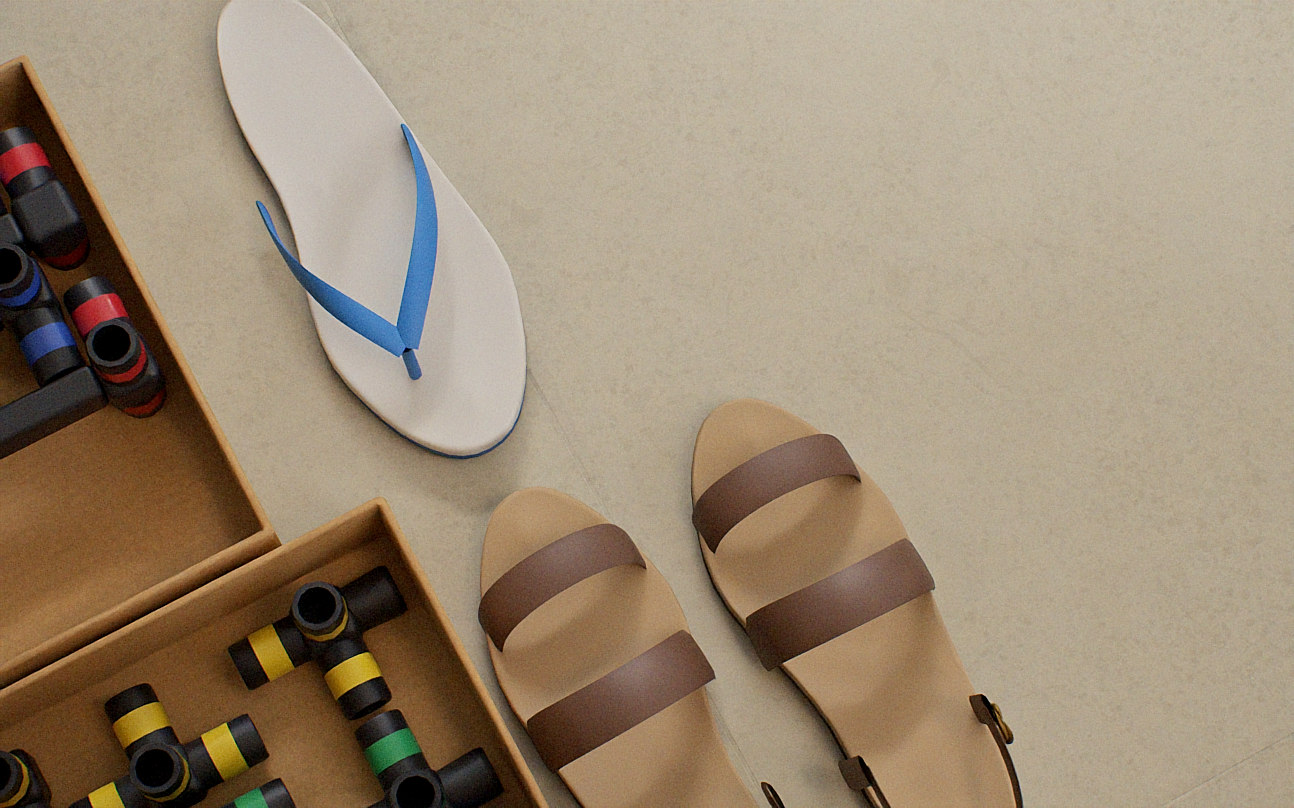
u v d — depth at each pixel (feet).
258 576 3.945
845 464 4.044
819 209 4.264
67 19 4.317
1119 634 4.101
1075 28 4.353
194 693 4.029
